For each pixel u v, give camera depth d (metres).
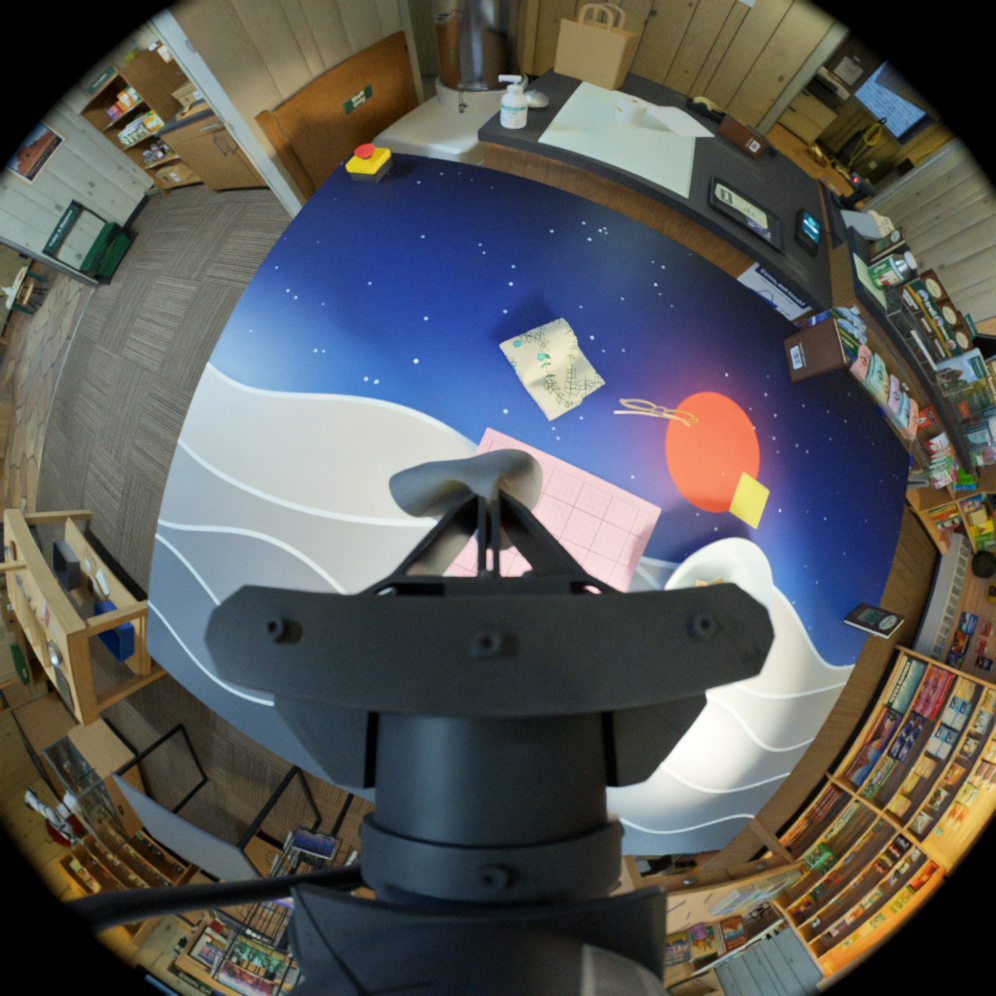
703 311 0.550
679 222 0.671
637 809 0.573
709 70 0.685
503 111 0.521
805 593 0.563
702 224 0.613
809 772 1.481
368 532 0.557
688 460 0.556
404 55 0.675
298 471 0.555
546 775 0.056
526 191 0.543
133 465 1.414
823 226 0.579
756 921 0.952
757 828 1.135
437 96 0.902
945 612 1.149
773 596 0.563
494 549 0.096
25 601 0.629
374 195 0.542
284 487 0.555
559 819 0.051
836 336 0.396
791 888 0.937
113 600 1.191
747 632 0.055
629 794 0.572
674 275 0.548
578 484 0.554
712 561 0.554
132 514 1.420
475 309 0.550
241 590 0.061
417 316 0.549
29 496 1.410
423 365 0.552
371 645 0.056
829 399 0.554
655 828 0.576
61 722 1.268
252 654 0.053
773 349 0.551
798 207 0.578
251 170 1.121
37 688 1.179
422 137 0.950
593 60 0.461
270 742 0.567
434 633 0.058
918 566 1.448
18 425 1.388
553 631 0.058
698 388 0.553
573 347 0.536
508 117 0.535
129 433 1.409
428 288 0.548
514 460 0.272
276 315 0.548
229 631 0.055
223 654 0.052
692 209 0.584
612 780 0.068
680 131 0.570
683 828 0.577
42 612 0.629
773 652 0.566
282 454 0.554
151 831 0.712
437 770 0.057
